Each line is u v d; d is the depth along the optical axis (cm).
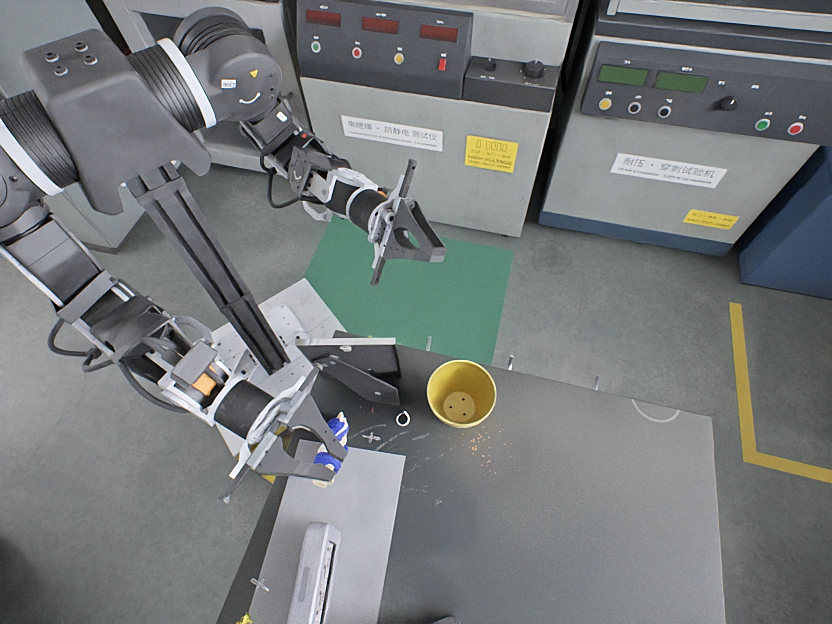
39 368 168.6
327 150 77.5
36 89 49.2
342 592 62.1
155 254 194.2
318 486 69.0
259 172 217.9
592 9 153.4
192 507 143.4
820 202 142.4
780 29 120.5
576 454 71.1
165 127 55.9
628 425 73.2
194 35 56.9
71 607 131.1
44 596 132.6
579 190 173.4
